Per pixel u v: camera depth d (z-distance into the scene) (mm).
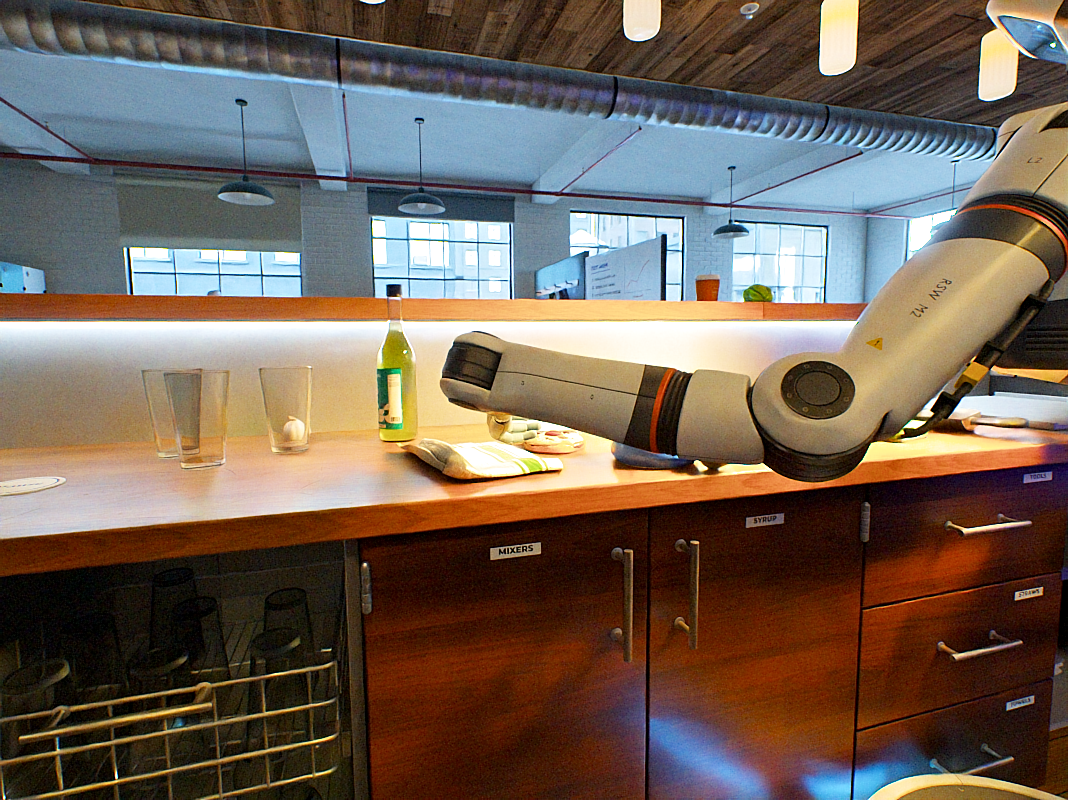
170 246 6722
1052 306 546
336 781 1102
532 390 497
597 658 776
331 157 5906
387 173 7331
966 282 408
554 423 510
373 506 638
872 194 8677
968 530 914
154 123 5596
